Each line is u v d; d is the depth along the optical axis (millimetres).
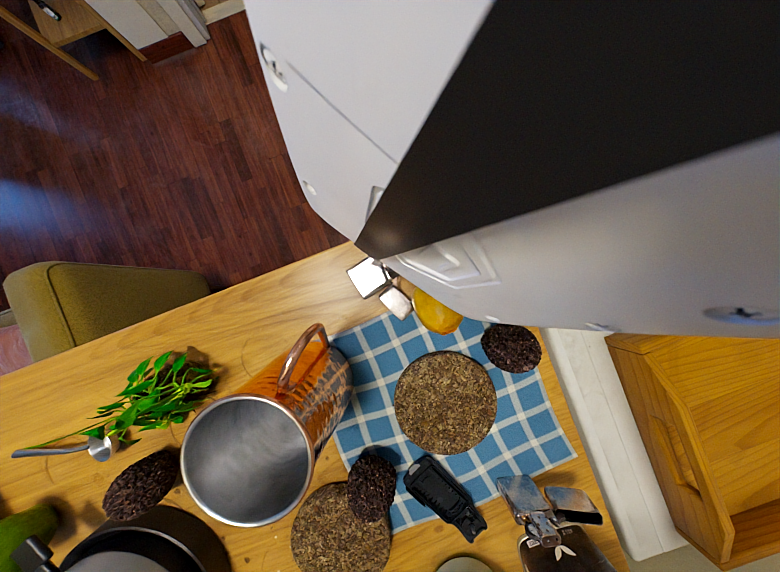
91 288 564
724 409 235
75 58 1082
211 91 1079
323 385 161
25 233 1098
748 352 234
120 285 626
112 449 215
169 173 1087
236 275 1092
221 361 228
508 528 228
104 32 1079
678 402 196
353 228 75
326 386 164
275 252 1088
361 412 226
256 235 1088
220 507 124
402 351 225
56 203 1094
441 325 180
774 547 210
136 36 973
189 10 964
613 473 247
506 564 229
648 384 214
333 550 215
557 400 226
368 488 185
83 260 1097
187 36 1028
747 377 235
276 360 177
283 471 156
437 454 214
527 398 224
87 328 533
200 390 200
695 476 203
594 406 246
